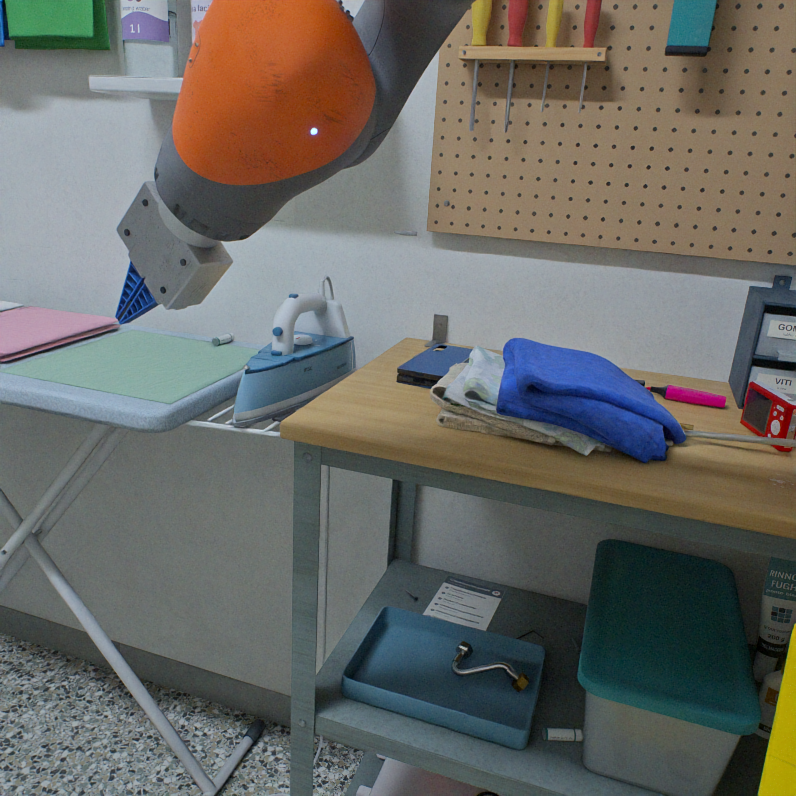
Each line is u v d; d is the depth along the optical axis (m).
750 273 1.006
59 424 1.536
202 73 0.481
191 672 1.620
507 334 1.149
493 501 1.246
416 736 0.919
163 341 1.237
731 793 0.863
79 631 1.710
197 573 1.531
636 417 0.772
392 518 1.271
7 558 1.308
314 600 0.882
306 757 0.969
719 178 0.965
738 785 0.874
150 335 1.270
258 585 1.484
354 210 1.173
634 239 1.023
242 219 0.558
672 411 0.911
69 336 1.195
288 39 0.445
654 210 1.003
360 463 0.805
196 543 1.507
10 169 1.379
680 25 0.879
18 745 1.479
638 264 1.052
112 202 1.324
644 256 1.046
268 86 0.457
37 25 1.177
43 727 1.528
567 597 1.254
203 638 1.584
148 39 1.082
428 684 1.006
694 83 0.942
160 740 1.513
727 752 0.923
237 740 1.525
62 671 1.691
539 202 1.051
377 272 1.191
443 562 1.317
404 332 1.207
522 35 0.993
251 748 1.507
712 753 0.920
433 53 0.525
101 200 1.331
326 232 1.201
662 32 0.937
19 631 1.783
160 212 0.592
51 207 1.373
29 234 1.411
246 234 0.584
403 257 1.169
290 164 0.508
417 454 0.751
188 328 1.351
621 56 0.961
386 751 0.921
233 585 1.507
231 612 1.532
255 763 1.471
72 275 1.405
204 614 1.561
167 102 1.227
